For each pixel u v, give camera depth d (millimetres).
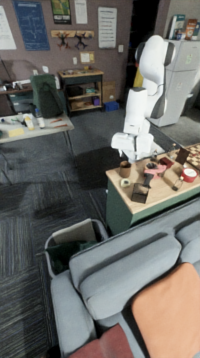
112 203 1105
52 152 2618
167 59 809
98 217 1748
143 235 810
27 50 2835
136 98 612
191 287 739
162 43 723
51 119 1867
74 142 2851
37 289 1266
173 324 674
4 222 1686
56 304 748
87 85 3690
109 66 3612
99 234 1501
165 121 3231
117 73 3797
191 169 937
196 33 2835
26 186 2063
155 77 724
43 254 1458
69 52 3118
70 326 689
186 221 873
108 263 713
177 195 930
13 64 2885
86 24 2940
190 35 2484
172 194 859
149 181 865
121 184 899
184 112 3707
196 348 693
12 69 2926
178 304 706
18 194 1964
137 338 781
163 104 668
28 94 2755
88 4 2768
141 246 770
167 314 677
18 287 1273
